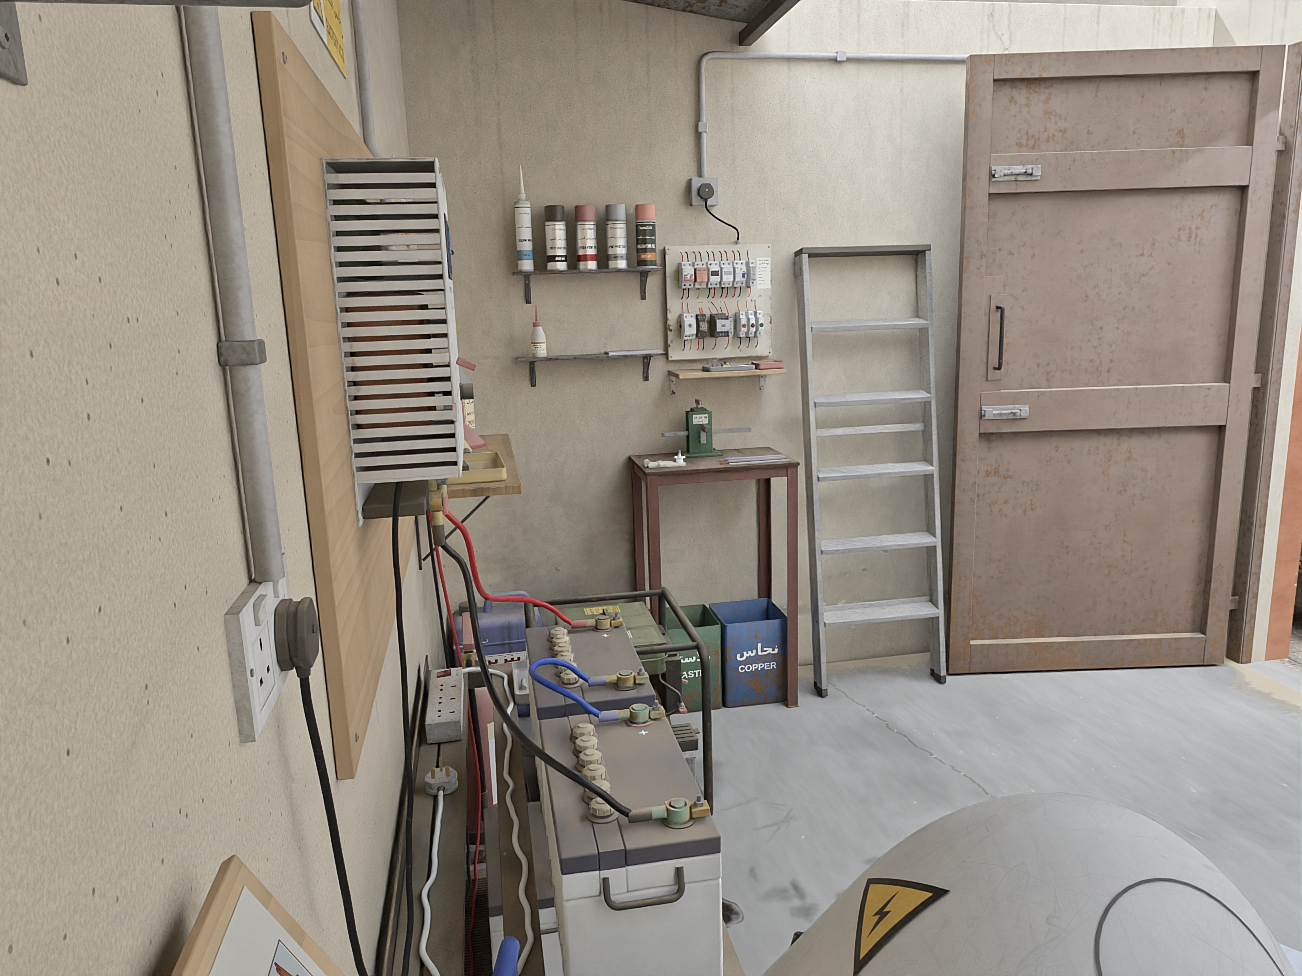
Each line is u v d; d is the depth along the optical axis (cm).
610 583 327.0
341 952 87.9
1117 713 301.2
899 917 16.7
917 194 319.8
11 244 34.3
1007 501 324.0
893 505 341.3
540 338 297.1
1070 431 319.2
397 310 105.6
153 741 44.7
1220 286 309.7
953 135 318.1
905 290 325.9
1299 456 323.6
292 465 81.3
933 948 15.9
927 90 313.4
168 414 50.1
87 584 38.6
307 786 78.2
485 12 283.5
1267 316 313.8
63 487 37.1
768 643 311.9
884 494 339.8
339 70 132.7
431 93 285.2
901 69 310.4
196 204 58.0
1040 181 298.7
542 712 132.4
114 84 45.6
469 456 228.4
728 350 315.2
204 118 57.6
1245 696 310.3
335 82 127.5
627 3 290.5
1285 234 305.3
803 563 339.2
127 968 39.9
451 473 106.4
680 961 101.6
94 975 36.8
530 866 126.9
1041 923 15.6
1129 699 310.9
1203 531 327.1
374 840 114.0
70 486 37.7
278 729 69.5
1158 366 314.9
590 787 99.9
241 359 60.5
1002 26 313.8
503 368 305.5
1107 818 17.5
